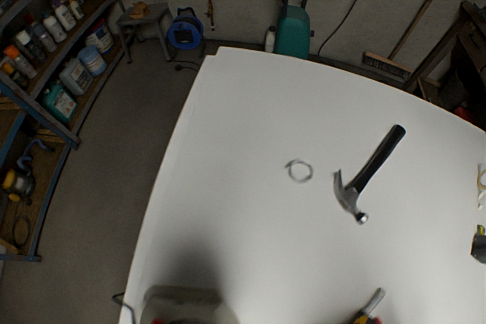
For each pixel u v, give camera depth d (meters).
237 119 0.521
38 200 1.127
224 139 0.505
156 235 0.444
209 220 0.452
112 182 1.277
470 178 0.468
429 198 0.454
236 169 0.483
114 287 1.095
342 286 0.406
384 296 0.394
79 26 1.019
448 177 0.470
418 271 0.404
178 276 0.420
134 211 1.221
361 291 0.401
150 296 0.401
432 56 1.069
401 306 0.384
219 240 0.440
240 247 0.435
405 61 1.304
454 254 0.408
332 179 0.473
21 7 0.588
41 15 0.957
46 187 1.151
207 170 0.484
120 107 1.447
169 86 1.486
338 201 0.455
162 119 1.398
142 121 1.400
